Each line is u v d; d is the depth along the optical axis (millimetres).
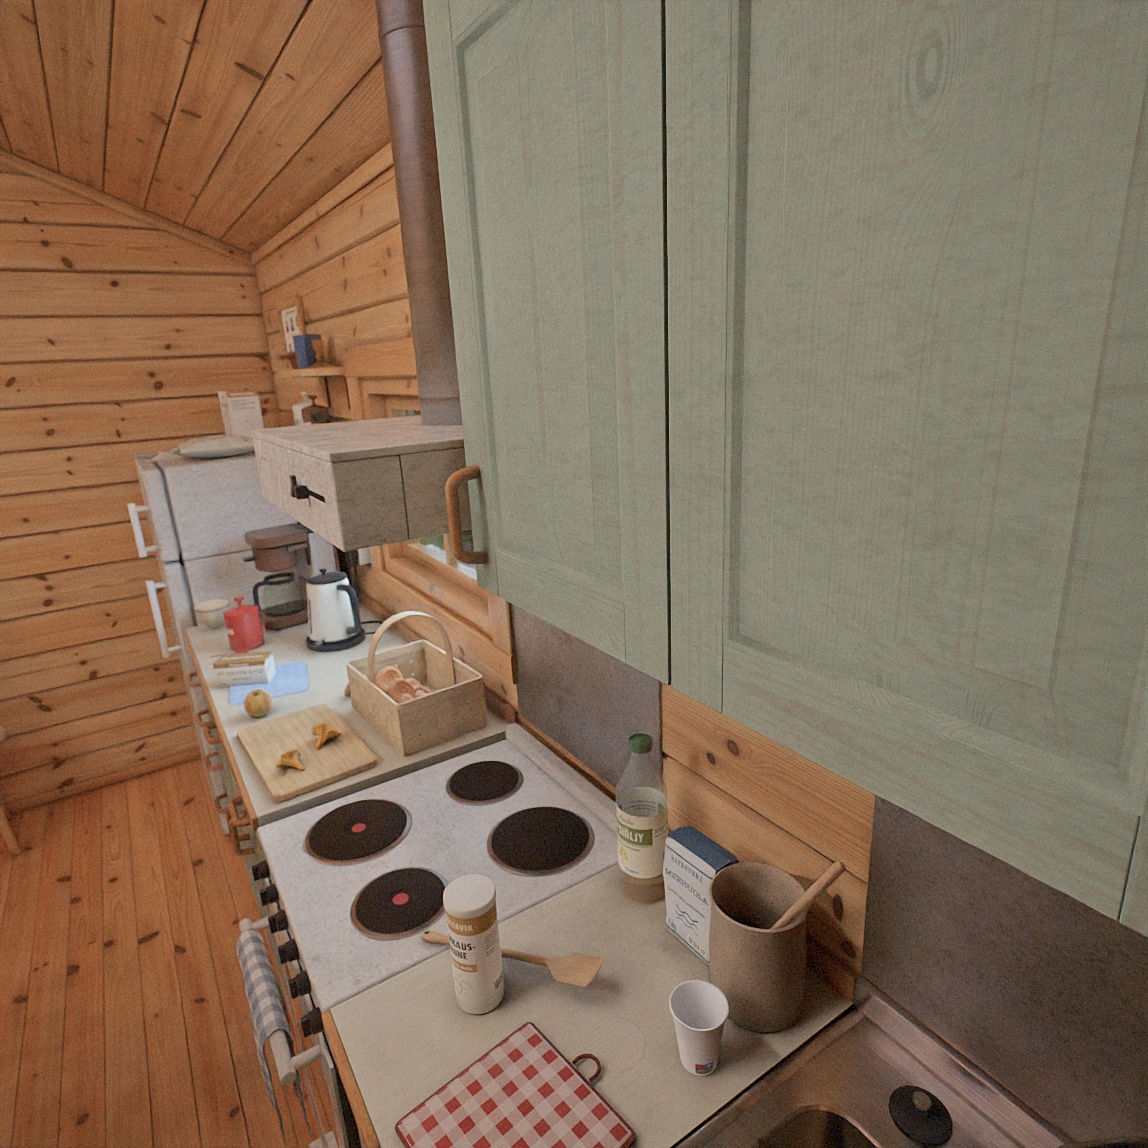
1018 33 317
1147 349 304
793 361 451
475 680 1659
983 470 366
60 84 1862
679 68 481
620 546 662
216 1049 1935
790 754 967
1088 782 355
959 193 350
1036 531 351
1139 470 315
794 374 452
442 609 1956
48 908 2491
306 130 1711
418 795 1463
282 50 1400
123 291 2879
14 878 2652
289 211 2352
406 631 2267
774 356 464
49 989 2158
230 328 3108
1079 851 363
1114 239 303
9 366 2741
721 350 499
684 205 501
